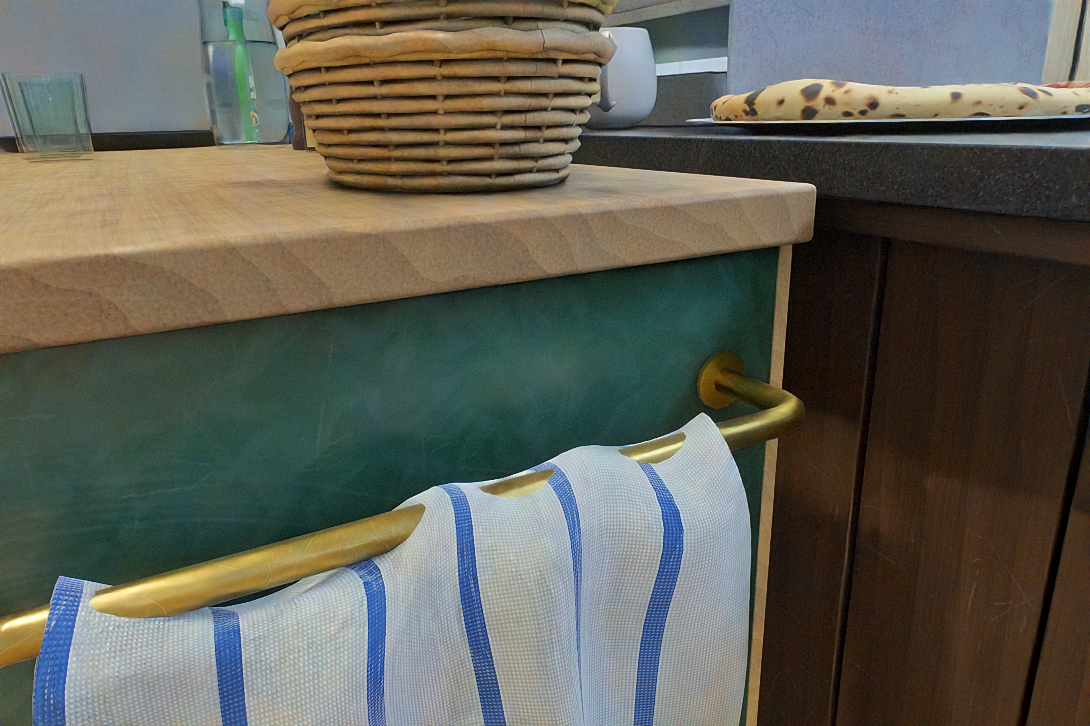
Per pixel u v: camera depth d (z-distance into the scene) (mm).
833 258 486
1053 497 392
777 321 421
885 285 459
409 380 321
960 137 404
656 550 287
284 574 244
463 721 277
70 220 314
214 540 298
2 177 585
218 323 266
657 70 1958
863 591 512
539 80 353
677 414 402
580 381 365
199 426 284
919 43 864
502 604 258
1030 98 442
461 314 325
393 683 245
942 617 462
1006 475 412
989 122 442
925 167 361
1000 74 948
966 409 426
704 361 401
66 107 1372
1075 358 371
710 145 486
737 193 365
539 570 257
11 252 238
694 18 832
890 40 840
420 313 316
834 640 542
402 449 328
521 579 256
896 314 454
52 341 241
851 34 810
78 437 265
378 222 286
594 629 298
